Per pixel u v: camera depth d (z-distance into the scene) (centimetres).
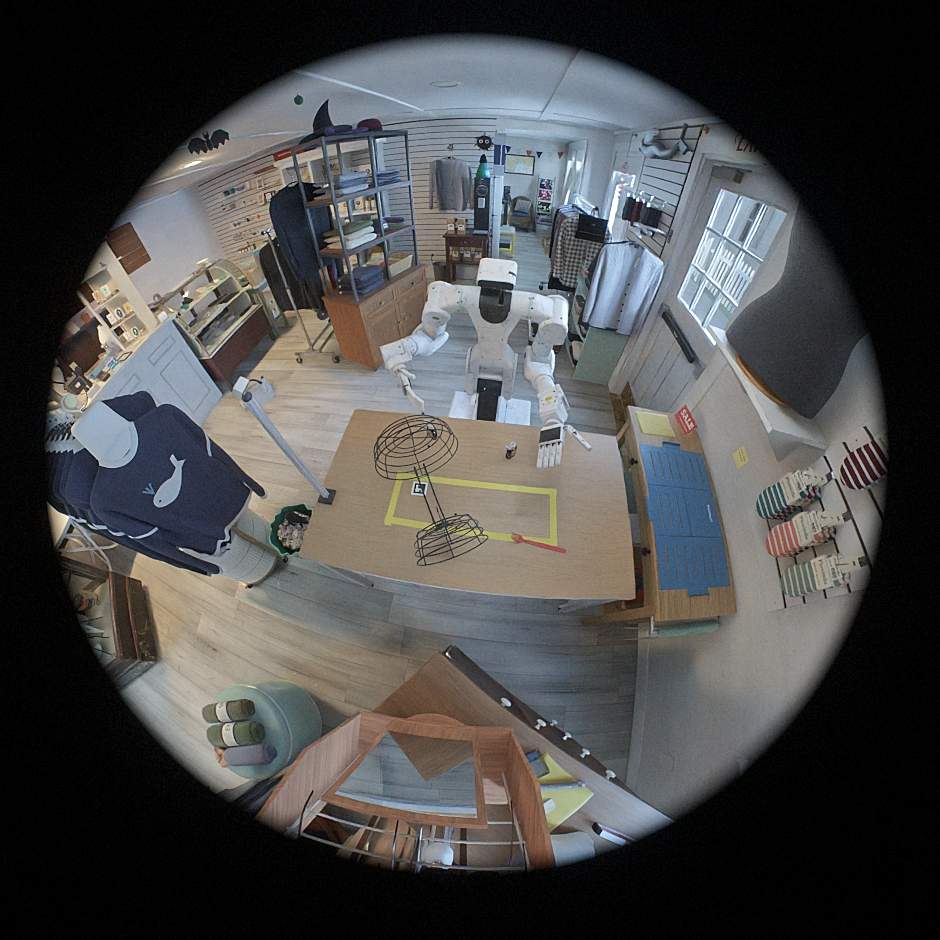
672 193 117.2
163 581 142.5
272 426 68.0
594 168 217.5
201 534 92.2
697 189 94.6
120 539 57.4
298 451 210.8
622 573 87.6
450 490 105.9
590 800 38.2
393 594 155.9
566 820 35.6
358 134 109.8
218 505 100.8
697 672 82.2
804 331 40.1
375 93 94.0
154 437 65.1
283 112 89.8
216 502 99.4
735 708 55.5
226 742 63.9
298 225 151.4
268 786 73.2
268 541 149.3
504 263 82.3
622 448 212.1
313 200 148.6
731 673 64.7
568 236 225.4
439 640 141.9
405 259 219.9
